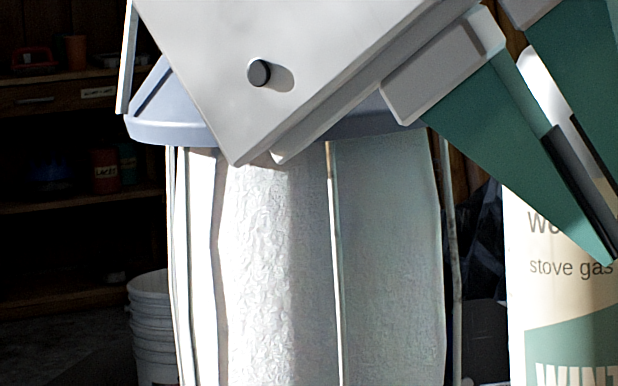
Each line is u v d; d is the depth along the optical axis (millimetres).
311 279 496
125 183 5729
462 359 2991
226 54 409
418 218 513
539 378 660
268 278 498
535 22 397
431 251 520
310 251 495
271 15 402
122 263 5629
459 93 409
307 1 397
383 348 505
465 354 2991
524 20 396
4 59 5781
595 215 404
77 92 5473
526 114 406
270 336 501
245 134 412
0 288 5498
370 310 502
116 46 5894
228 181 502
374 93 485
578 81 396
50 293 5554
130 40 507
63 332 5255
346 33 395
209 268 509
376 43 393
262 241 497
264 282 499
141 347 3483
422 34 407
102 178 5559
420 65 409
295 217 495
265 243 497
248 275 500
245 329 503
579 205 404
